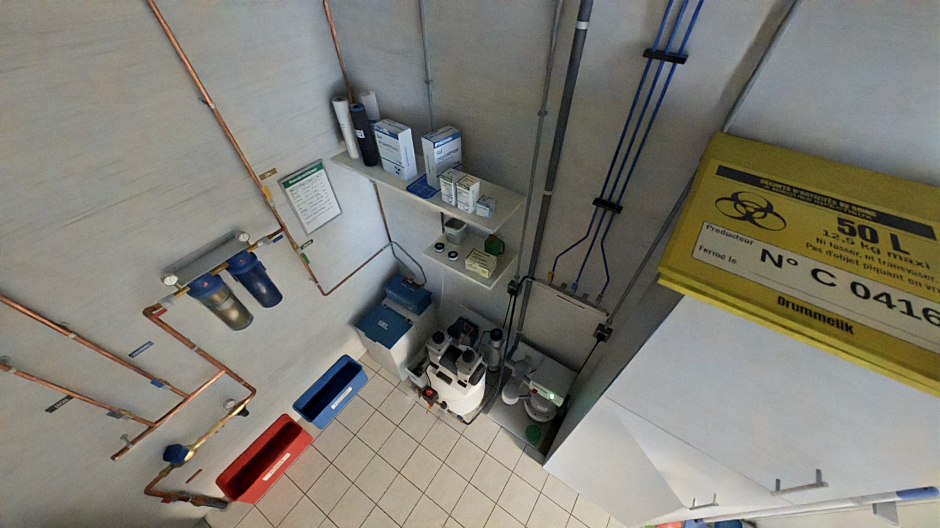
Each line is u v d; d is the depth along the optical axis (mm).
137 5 877
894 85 640
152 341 1261
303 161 1460
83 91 863
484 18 981
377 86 1397
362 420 2234
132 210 1048
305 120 1389
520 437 2142
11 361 966
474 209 1265
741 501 993
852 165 745
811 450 710
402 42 1191
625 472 1335
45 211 897
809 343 445
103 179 964
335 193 1666
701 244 541
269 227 1460
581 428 1297
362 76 1408
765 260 519
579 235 1309
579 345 1797
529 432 2072
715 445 887
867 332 434
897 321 447
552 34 892
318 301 1908
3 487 1075
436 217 1771
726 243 544
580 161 1104
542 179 1235
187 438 1572
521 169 1259
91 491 1310
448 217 1711
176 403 1449
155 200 1085
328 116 1468
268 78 1207
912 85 629
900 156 696
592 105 970
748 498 962
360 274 2119
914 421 545
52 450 1143
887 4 587
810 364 582
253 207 1363
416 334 2254
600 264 1345
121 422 1293
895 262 521
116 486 1385
